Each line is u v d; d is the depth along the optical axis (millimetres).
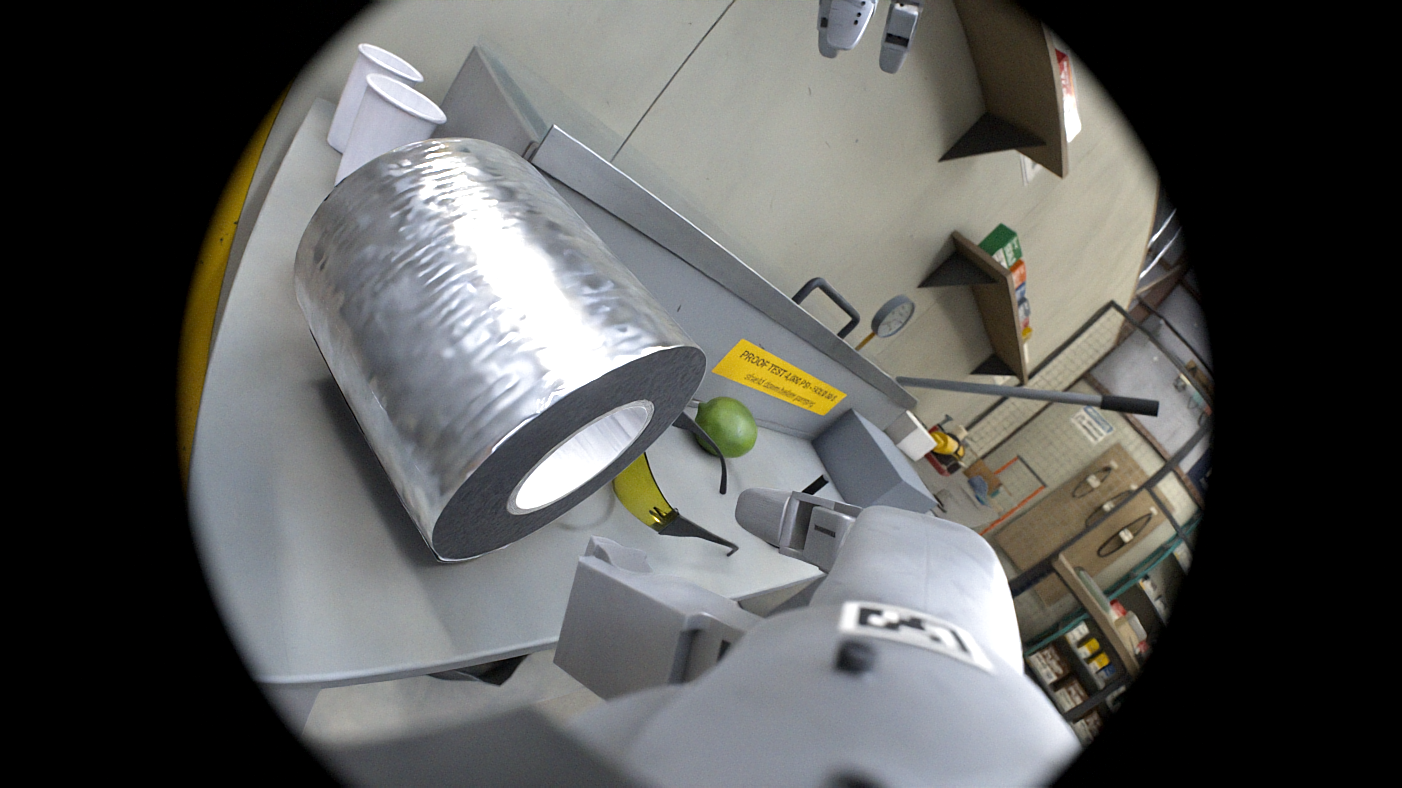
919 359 1790
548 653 883
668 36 571
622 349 155
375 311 152
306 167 329
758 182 824
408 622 173
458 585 200
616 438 243
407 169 167
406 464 149
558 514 255
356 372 157
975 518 1559
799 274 1073
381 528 192
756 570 378
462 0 438
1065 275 1881
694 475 420
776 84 691
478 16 460
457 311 147
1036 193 1269
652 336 167
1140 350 3781
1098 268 2037
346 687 601
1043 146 850
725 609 97
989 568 80
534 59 525
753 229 905
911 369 1829
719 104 679
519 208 175
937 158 976
